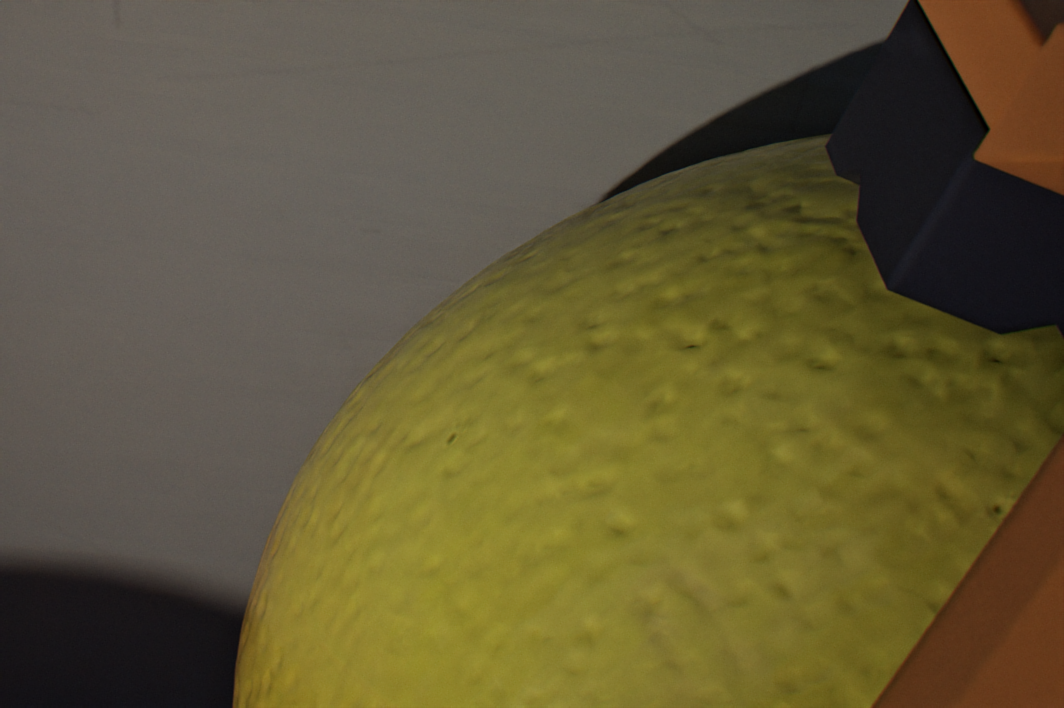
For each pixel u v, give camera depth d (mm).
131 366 171
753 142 170
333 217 168
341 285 170
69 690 183
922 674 86
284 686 137
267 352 172
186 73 161
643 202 148
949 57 121
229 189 165
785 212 140
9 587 178
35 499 175
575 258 143
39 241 165
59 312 168
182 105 162
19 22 157
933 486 125
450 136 166
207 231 167
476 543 130
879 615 122
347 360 173
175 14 159
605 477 129
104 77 160
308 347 172
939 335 130
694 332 133
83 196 164
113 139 162
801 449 126
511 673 125
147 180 164
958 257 118
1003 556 84
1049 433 127
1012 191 116
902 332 130
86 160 163
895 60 127
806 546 124
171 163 164
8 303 167
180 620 182
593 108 167
